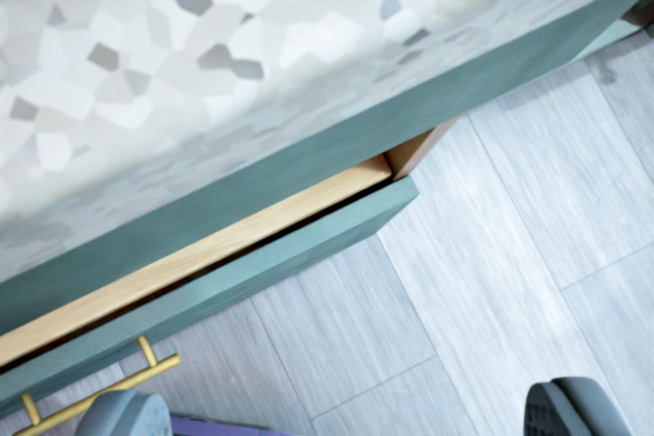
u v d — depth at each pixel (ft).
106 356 2.049
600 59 3.287
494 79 0.721
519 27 0.303
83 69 0.222
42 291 0.650
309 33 0.227
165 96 0.222
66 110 0.220
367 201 1.827
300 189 0.802
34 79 0.221
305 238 1.807
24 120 0.219
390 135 0.744
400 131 0.750
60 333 1.687
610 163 3.225
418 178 3.176
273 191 0.729
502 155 3.207
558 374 3.091
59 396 2.987
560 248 3.164
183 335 3.042
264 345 3.052
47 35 0.223
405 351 3.075
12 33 0.222
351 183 1.764
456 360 3.080
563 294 3.138
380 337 3.078
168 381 3.015
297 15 0.227
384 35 0.233
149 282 1.711
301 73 0.230
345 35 0.229
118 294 1.704
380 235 3.136
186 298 1.774
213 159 0.270
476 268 3.136
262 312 3.069
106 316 2.639
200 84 0.223
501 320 3.111
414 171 3.180
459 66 0.582
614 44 3.300
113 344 1.753
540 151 3.218
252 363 3.040
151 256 0.753
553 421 0.358
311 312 3.079
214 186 0.573
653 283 3.162
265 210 1.746
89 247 0.568
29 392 1.919
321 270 3.104
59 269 0.594
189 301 1.774
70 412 1.900
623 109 3.261
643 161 3.233
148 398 0.390
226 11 0.226
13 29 0.223
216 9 0.226
